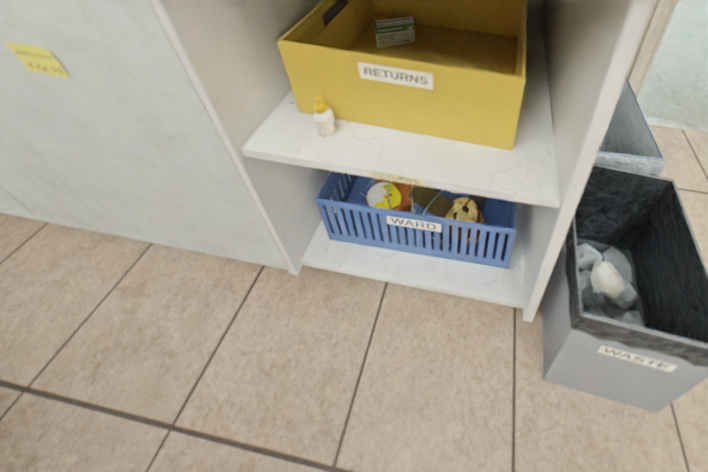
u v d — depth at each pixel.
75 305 0.694
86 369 0.617
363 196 0.799
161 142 0.483
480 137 0.493
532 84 0.624
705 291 0.508
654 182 0.654
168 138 0.475
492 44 0.721
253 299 0.716
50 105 0.474
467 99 0.458
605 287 0.677
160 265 0.760
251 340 0.661
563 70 0.508
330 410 0.589
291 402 0.594
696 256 0.540
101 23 0.371
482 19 0.742
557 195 0.442
